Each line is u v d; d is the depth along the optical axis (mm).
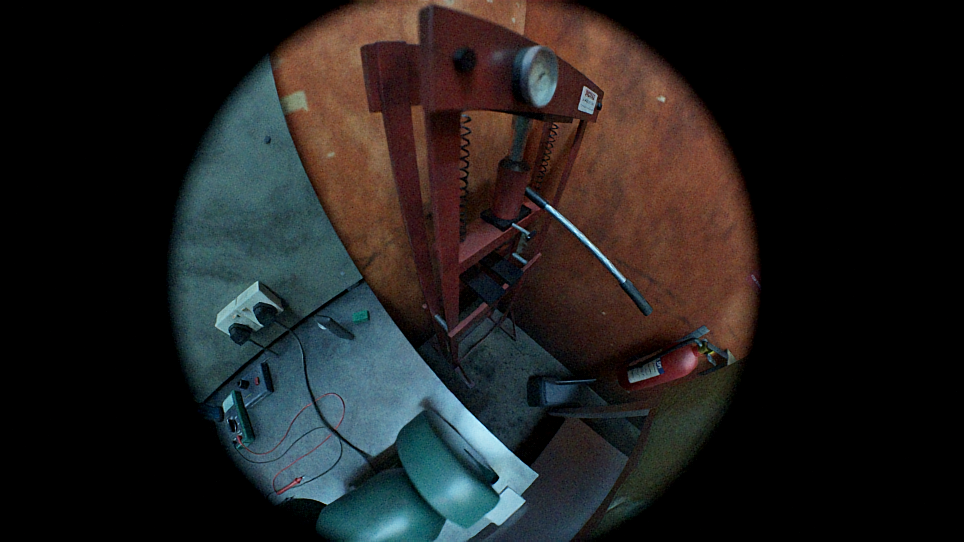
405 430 188
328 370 369
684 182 284
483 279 654
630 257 529
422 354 1250
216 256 182
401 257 635
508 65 122
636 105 271
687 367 358
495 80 129
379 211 466
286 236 286
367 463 243
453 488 116
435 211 225
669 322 486
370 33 164
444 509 101
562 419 970
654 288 497
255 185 193
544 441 892
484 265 710
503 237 450
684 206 313
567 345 1054
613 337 746
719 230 246
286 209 260
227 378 265
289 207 263
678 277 408
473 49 89
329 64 170
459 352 1269
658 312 515
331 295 454
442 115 143
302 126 218
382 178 413
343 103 241
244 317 250
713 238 270
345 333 388
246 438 191
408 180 270
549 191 647
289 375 344
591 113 302
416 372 388
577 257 710
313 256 357
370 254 529
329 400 327
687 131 206
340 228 411
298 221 291
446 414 335
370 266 556
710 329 342
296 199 265
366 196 412
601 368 906
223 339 238
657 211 388
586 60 274
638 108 272
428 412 222
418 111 354
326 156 288
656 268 465
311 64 149
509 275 668
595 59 256
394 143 215
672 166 290
